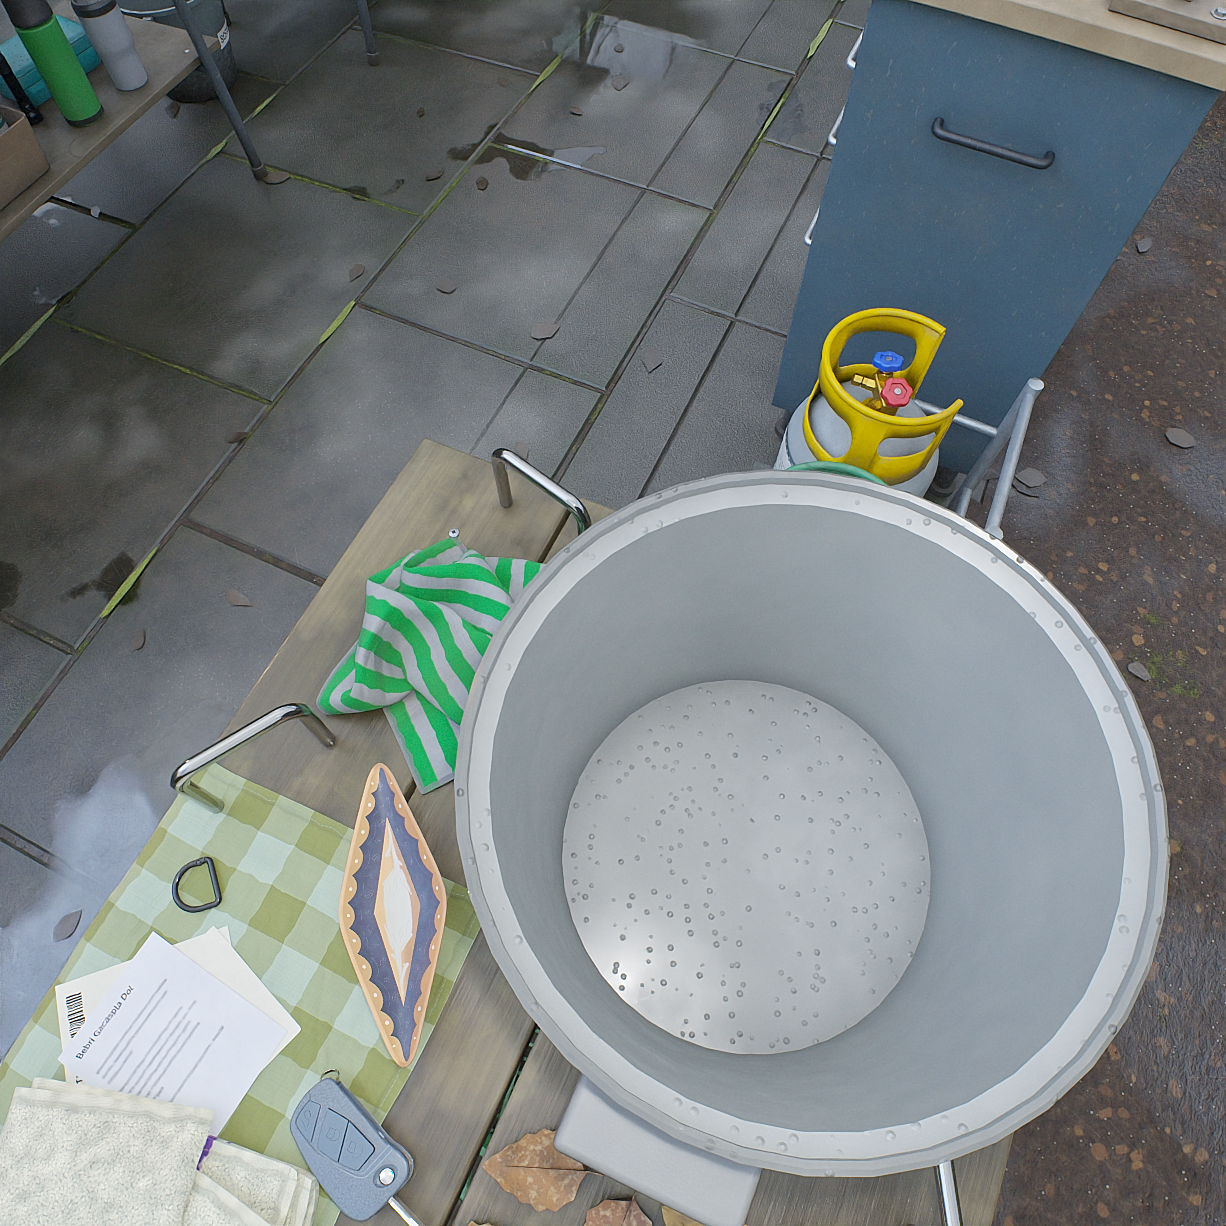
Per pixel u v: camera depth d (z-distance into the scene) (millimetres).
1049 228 1079
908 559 435
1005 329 1234
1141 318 1843
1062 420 1709
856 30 2320
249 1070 473
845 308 1327
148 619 1481
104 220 1940
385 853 520
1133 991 315
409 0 2356
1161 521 1605
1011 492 1623
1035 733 421
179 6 1622
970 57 949
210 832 533
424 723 568
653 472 1637
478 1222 445
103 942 502
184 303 1818
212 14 1993
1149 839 349
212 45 1756
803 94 2178
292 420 1678
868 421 1084
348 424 1675
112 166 2024
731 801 543
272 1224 424
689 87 2181
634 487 1618
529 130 2091
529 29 2293
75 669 1437
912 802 544
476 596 575
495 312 1814
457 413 1691
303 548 1549
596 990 423
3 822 1319
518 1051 483
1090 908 359
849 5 2376
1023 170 1031
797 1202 451
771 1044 481
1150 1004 1225
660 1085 311
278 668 585
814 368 1461
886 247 1205
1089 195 1021
